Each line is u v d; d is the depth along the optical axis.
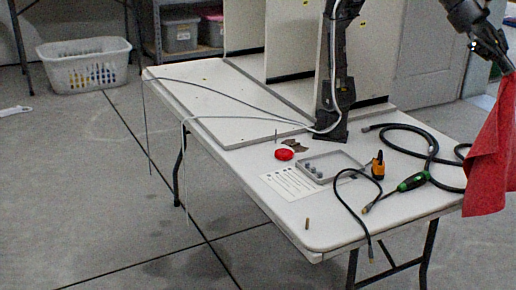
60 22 3.783
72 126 2.874
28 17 3.662
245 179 1.262
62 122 2.916
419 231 2.094
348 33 1.482
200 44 4.022
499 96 1.046
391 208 1.166
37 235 2.002
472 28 1.016
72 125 2.885
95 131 2.826
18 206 2.172
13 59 3.734
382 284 1.811
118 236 2.010
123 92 3.346
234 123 1.511
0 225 2.052
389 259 1.386
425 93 3.195
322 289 1.781
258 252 1.948
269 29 1.710
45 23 3.735
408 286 1.806
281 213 1.136
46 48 3.380
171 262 1.883
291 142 1.440
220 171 2.478
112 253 1.919
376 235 1.111
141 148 2.665
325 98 1.414
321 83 1.514
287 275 1.839
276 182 1.251
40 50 3.333
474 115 3.173
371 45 1.547
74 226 2.059
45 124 2.887
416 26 2.912
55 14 3.743
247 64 1.996
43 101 3.177
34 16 3.679
